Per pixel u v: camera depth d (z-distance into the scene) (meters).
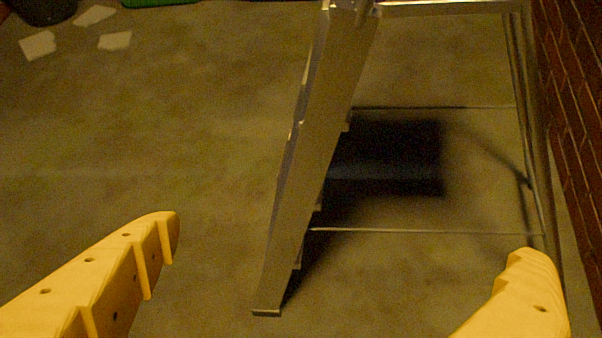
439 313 1.201
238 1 2.244
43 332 0.075
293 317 1.236
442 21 1.972
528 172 1.244
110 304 0.089
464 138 1.558
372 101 1.715
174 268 1.366
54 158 1.706
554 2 1.469
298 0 2.187
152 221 0.108
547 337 0.075
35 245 1.471
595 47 1.193
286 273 1.101
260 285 1.147
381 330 1.190
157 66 1.989
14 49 2.191
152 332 1.251
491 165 1.477
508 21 0.990
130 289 0.099
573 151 1.307
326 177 1.517
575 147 1.297
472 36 1.889
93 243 1.452
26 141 1.780
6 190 1.632
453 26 1.943
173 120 1.766
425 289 1.245
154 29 2.170
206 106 1.796
